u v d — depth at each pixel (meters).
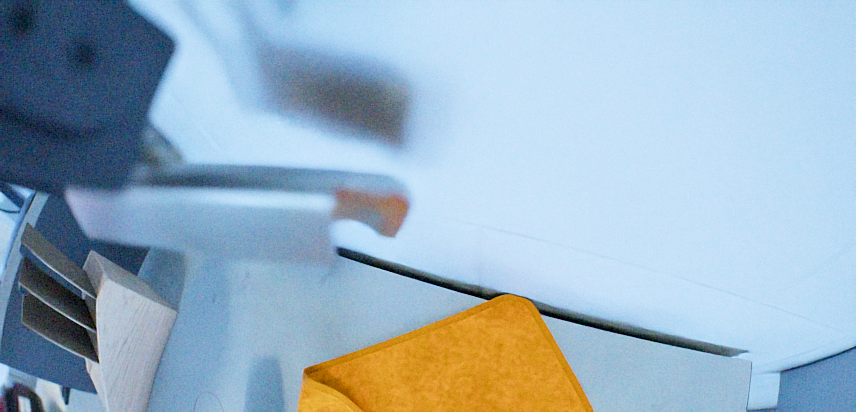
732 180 0.059
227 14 0.073
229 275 0.298
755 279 0.085
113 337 0.191
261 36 0.083
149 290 0.283
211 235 0.053
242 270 0.297
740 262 0.084
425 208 0.162
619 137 0.074
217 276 0.301
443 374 0.212
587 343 0.202
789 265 0.062
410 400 0.206
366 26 0.072
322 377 0.225
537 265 0.174
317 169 0.052
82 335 0.183
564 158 0.093
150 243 0.052
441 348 0.222
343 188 0.052
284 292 0.274
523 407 0.188
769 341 0.119
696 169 0.066
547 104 0.077
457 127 0.101
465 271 0.226
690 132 0.058
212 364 0.246
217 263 0.311
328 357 0.235
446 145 0.112
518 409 0.188
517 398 0.192
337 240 0.276
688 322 0.157
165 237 0.052
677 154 0.067
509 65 0.070
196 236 0.053
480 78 0.078
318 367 0.230
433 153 0.119
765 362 0.152
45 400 1.166
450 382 0.208
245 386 0.231
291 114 0.124
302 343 0.245
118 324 0.199
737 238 0.076
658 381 0.171
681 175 0.072
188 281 0.307
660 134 0.065
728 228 0.075
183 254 0.333
